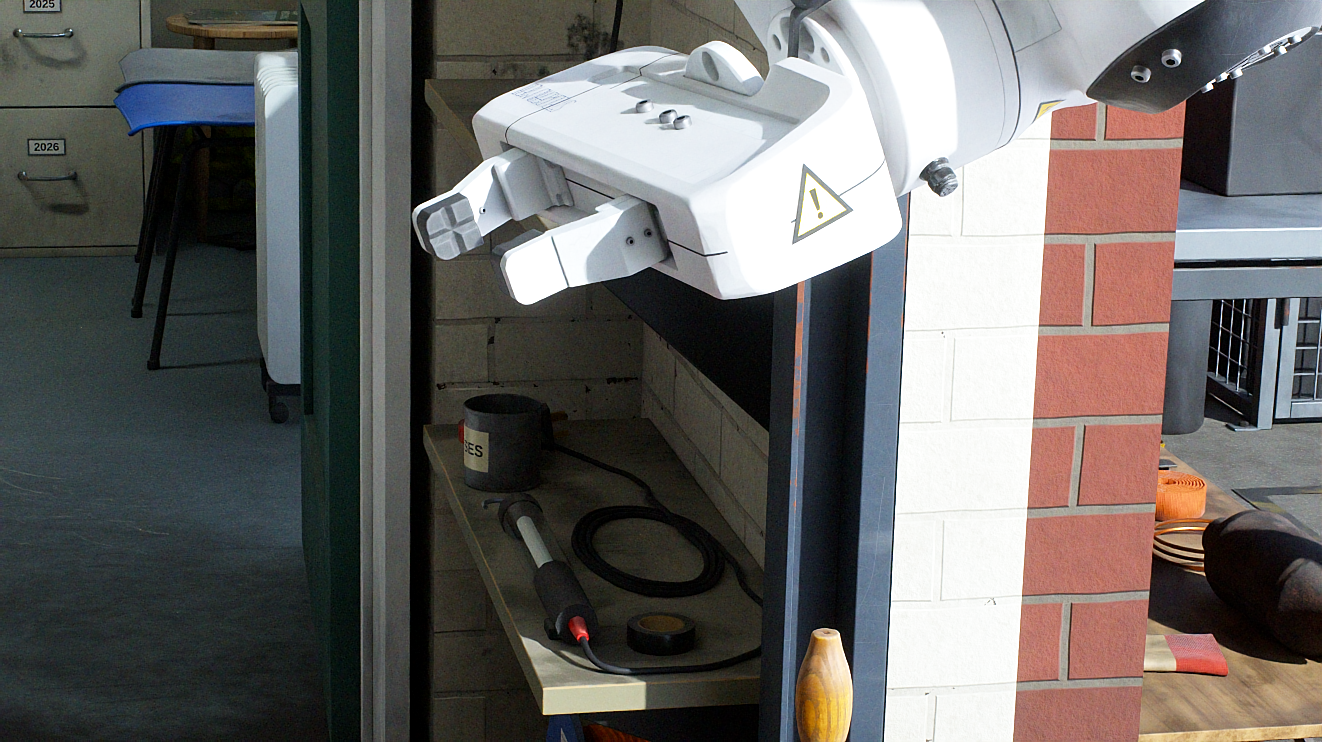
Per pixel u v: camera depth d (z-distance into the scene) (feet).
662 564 8.519
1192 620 9.608
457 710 10.498
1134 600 7.293
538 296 2.830
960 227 6.924
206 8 21.997
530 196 3.105
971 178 6.897
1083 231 6.996
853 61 2.985
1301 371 16.761
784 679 7.140
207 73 19.258
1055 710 7.327
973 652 7.233
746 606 8.158
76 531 13.870
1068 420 7.120
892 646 7.180
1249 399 16.479
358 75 10.498
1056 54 3.010
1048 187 6.946
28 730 11.299
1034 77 3.034
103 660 12.106
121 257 20.180
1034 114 3.092
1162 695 8.891
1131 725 7.386
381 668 10.512
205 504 14.366
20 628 12.474
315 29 11.336
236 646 12.319
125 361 17.222
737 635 7.911
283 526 14.037
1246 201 8.430
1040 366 7.066
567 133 3.027
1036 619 7.247
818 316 7.087
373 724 10.883
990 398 7.059
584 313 10.202
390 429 10.162
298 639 12.427
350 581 11.006
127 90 17.976
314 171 12.615
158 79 18.279
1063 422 7.119
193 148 16.930
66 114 19.879
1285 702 8.858
